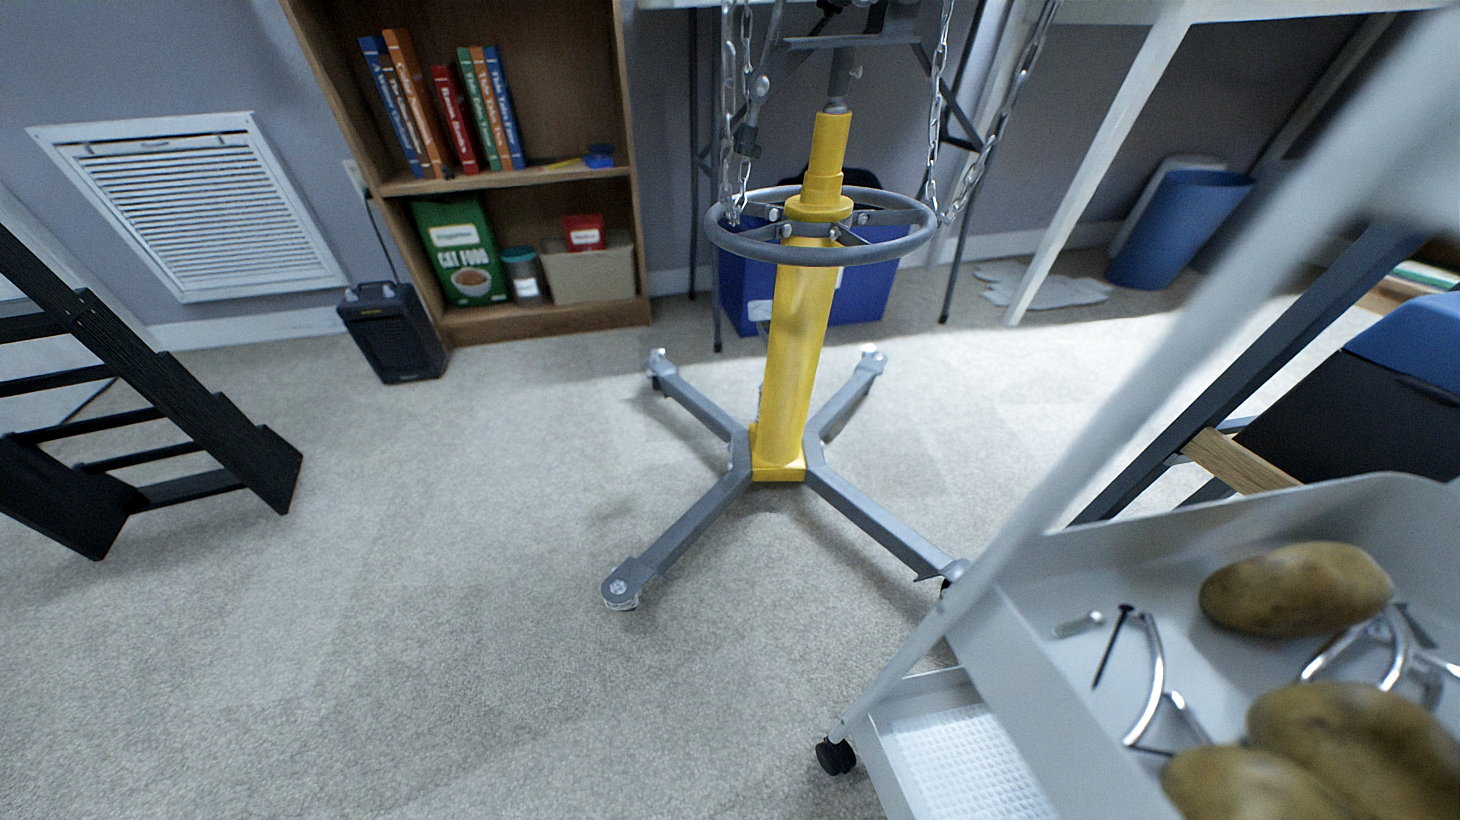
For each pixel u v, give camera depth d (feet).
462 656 2.555
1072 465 0.684
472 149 3.900
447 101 3.622
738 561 2.924
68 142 3.737
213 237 4.385
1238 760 0.758
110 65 3.553
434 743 2.252
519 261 4.453
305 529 3.248
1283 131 5.461
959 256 4.535
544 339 5.029
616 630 2.628
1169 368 0.546
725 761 2.152
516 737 2.257
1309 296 1.475
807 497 3.279
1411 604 1.168
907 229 4.319
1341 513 1.239
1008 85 4.713
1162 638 1.134
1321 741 0.816
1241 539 1.295
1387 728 0.770
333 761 2.214
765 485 3.377
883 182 5.193
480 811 2.052
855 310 4.871
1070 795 0.861
